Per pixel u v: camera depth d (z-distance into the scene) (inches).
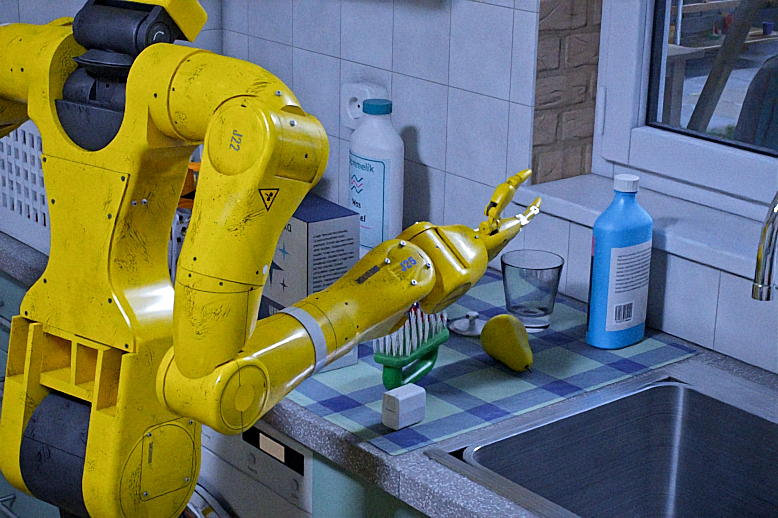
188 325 60.96
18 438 70.12
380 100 99.10
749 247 84.69
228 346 61.12
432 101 101.81
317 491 79.52
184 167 67.79
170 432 69.29
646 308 90.02
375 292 68.58
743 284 83.99
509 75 95.53
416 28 101.72
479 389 80.20
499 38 95.63
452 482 69.68
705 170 90.92
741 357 85.05
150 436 68.08
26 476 70.28
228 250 60.27
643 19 93.20
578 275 93.98
